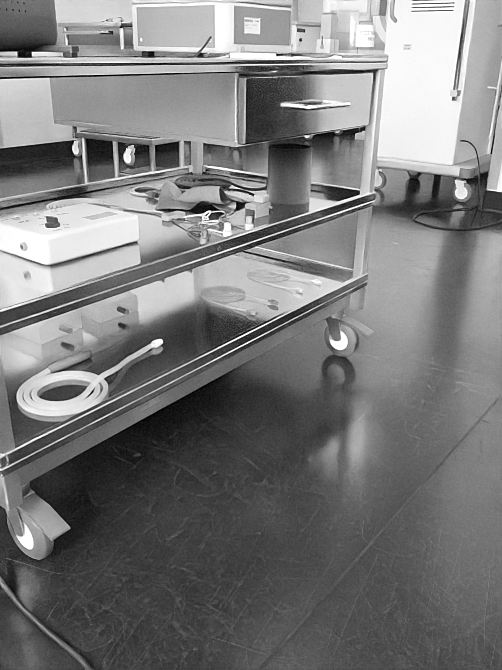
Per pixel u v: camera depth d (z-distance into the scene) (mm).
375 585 958
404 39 3294
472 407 1442
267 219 1338
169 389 1170
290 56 1542
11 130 4196
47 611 904
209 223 1274
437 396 1485
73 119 1365
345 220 2998
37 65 763
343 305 1628
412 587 956
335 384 1530
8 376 1113
